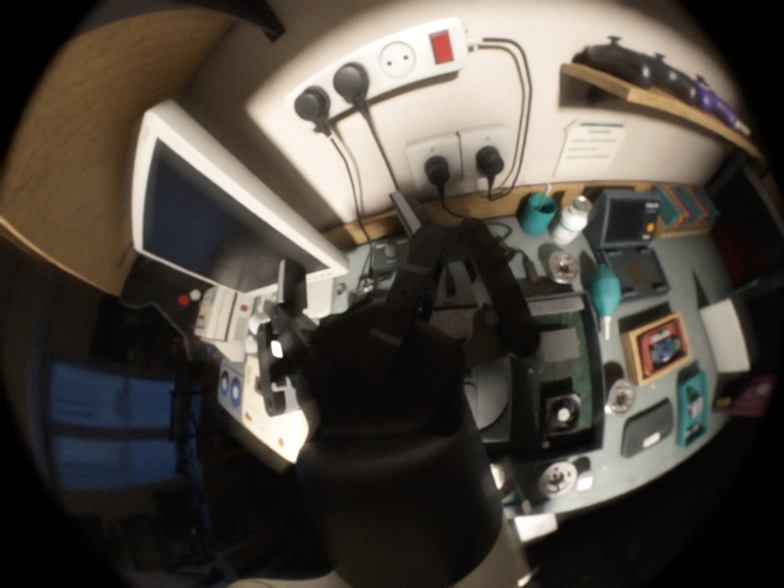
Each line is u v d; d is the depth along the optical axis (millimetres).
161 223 134
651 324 107
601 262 192
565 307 193
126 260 191
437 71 108
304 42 87
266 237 209
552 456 117
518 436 164
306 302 113
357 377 59
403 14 68
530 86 106
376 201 349
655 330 98
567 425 130
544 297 207
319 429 55
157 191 93
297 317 100
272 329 94
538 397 175
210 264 257
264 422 267
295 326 79
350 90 113
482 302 64
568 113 123
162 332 813
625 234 157
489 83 127
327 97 132
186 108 102
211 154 94
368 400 54
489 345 53
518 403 186
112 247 107
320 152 237
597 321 178
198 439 630
